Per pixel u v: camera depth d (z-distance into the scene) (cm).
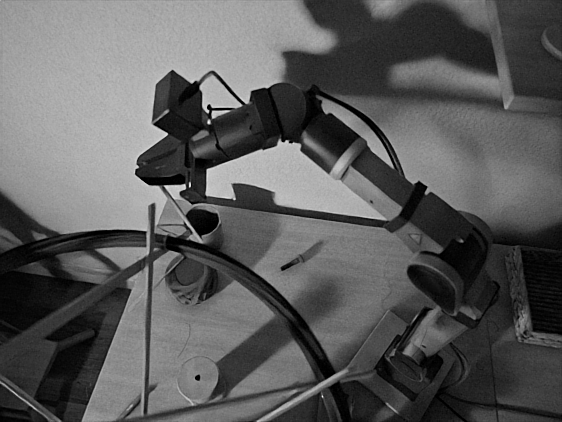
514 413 77.5
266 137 46.6
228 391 78.6
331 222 99.4
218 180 98.4
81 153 97.7
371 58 64.9
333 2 58.4
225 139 50.0
